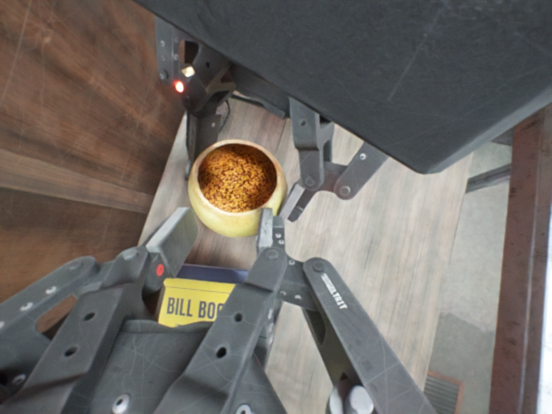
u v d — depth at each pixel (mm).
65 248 223
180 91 124
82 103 202
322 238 271
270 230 98
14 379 61
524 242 247
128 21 222
